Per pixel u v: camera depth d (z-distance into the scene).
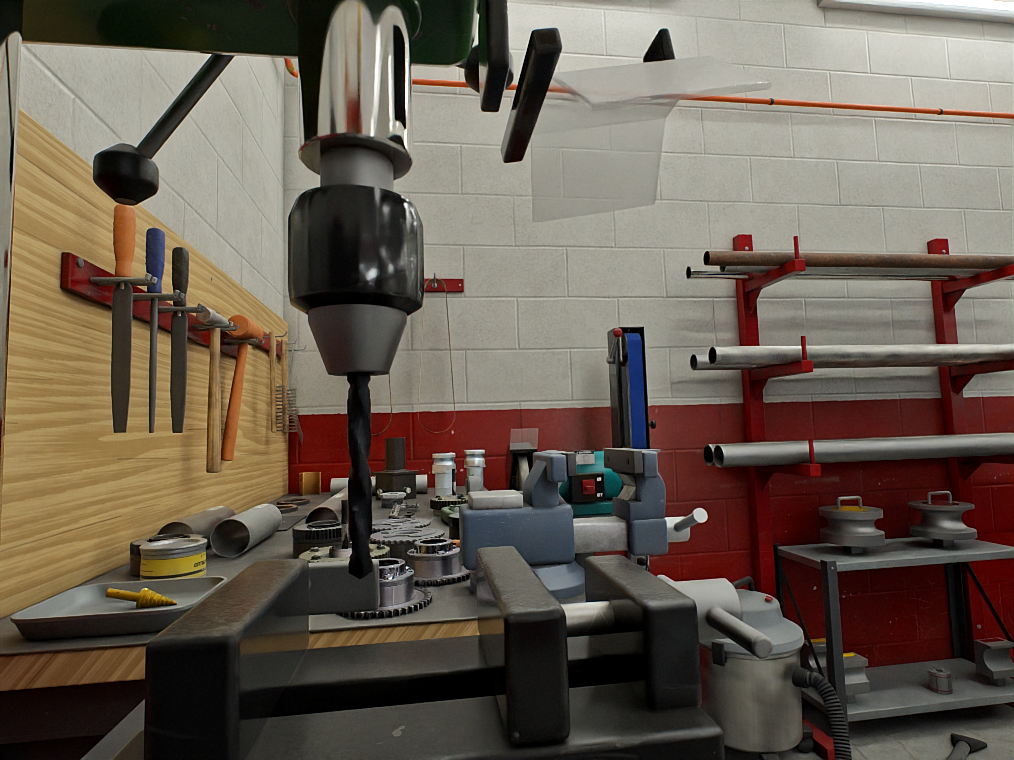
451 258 2.254
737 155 2.472
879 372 2.481
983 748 1.958
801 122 2.532
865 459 2.084
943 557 2.085
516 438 2.230
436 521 1.314
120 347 0.846
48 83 0.807
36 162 0.745
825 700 1.798
